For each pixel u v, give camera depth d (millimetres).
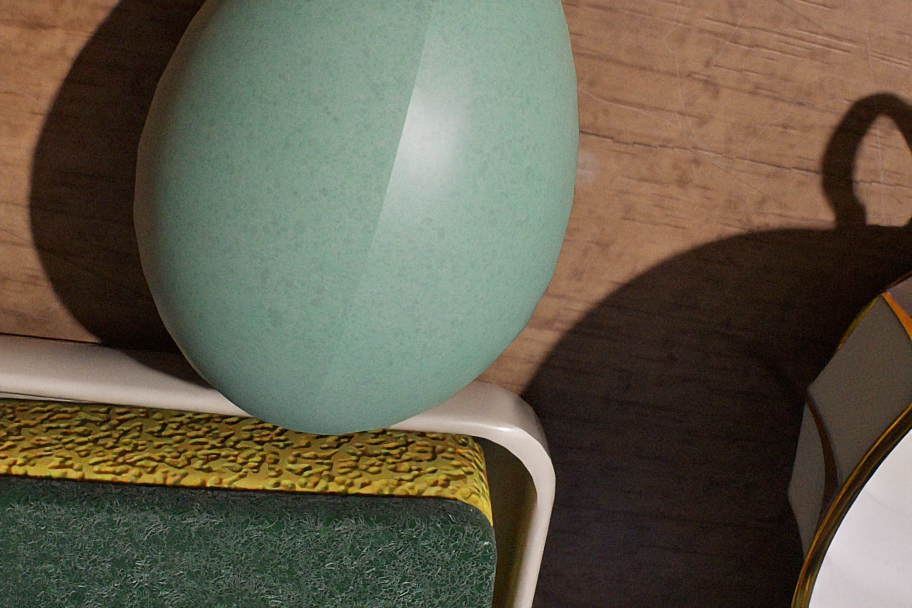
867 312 190
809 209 204
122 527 181
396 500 188
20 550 183
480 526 187
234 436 201
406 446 202
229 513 182
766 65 192
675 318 211
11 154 191
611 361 215
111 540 182
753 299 211
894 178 202
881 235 207
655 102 194
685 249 206
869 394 175
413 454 200
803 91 194
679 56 191
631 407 219
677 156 198
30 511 179
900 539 217
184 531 182
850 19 189
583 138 196
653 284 208
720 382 218
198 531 182
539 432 206
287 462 195
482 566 188
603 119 195
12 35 183
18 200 195
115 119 190
